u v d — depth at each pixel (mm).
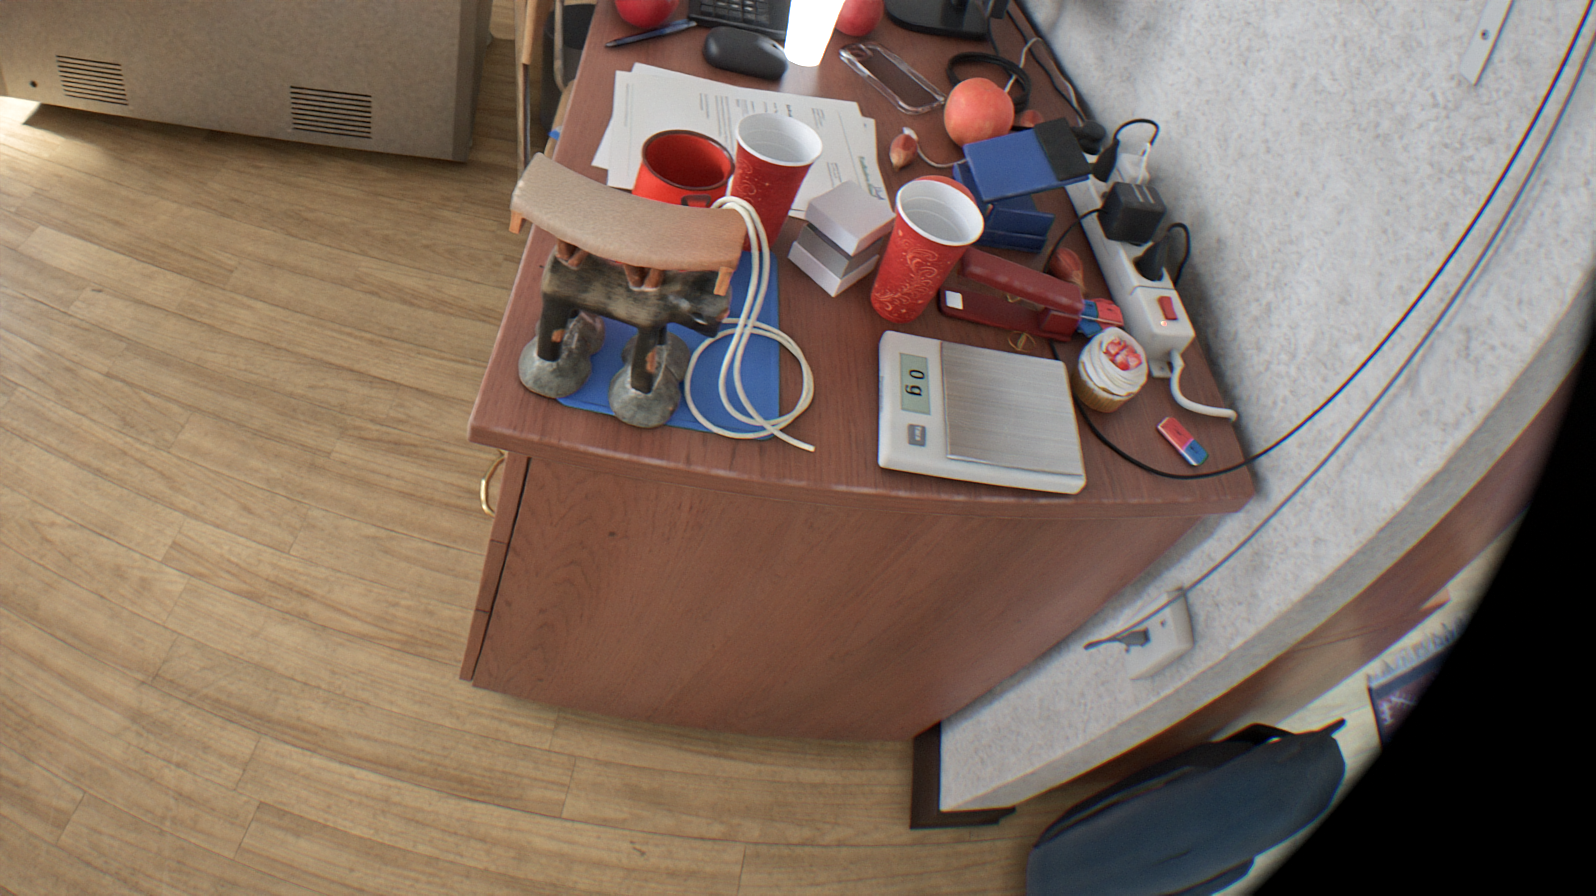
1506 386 170
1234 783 311
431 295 1599
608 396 565
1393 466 252
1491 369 189
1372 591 284
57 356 1394
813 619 590
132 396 1336
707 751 793
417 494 1202
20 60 1931
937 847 583
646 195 646
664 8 1023
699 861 647
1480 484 208
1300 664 349
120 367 1390
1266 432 413
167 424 1291
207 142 2004
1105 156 700
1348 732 395
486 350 1477
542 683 803
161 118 1938
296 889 630
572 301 550
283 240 1721
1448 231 268
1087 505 426
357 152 1996
